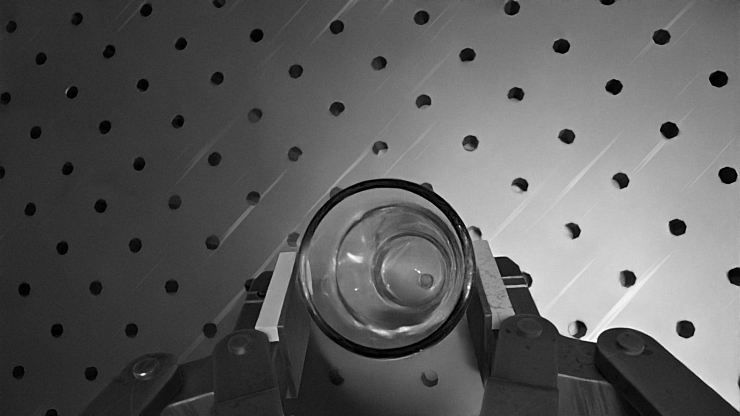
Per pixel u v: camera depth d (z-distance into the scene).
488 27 0.208
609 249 0.190
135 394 0.103
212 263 0.218
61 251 0.234
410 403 0.196
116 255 0.226
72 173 0.235
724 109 0.189
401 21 0.215
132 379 0.107
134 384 0.105
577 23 0.202
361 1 0.220
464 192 0.202
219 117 0.225
